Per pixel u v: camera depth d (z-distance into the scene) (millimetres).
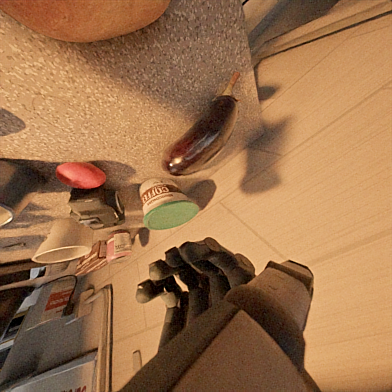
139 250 408
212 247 62
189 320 55
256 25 540
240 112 229
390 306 121
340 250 155
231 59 162
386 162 163
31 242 273
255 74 445
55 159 170
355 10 301
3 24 91
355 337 125
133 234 441
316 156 216
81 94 134
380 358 114
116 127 170
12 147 144
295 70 335
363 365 117
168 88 159
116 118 162
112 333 323
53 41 104
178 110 184
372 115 194
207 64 156
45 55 108
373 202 156
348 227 159
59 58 112
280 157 254
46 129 144
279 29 475
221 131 170
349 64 251
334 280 148
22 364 572
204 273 69
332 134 216
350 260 147
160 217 204
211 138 170
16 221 219
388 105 187
